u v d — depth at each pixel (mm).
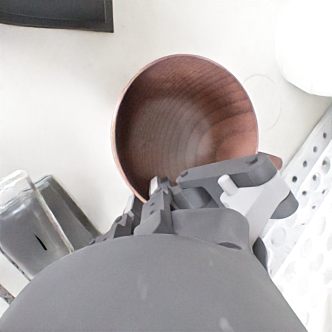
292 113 288
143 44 217
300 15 208
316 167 248
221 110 208
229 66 251
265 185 88
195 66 178
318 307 214
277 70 276
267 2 267
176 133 221
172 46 227
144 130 208
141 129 206
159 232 79
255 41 263
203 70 181
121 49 210
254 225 82
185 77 192
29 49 183
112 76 208
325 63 210
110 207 213
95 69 202
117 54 208
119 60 209
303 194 288
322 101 308
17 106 182
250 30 259
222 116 211
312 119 302
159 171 213
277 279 191
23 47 181
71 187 200
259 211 84
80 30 196
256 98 267
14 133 183
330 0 194
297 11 211
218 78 185
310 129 301
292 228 240
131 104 188
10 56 178
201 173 117
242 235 69
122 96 147
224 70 174
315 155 287
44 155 191
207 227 76
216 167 111
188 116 220
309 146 282
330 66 211
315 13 199
